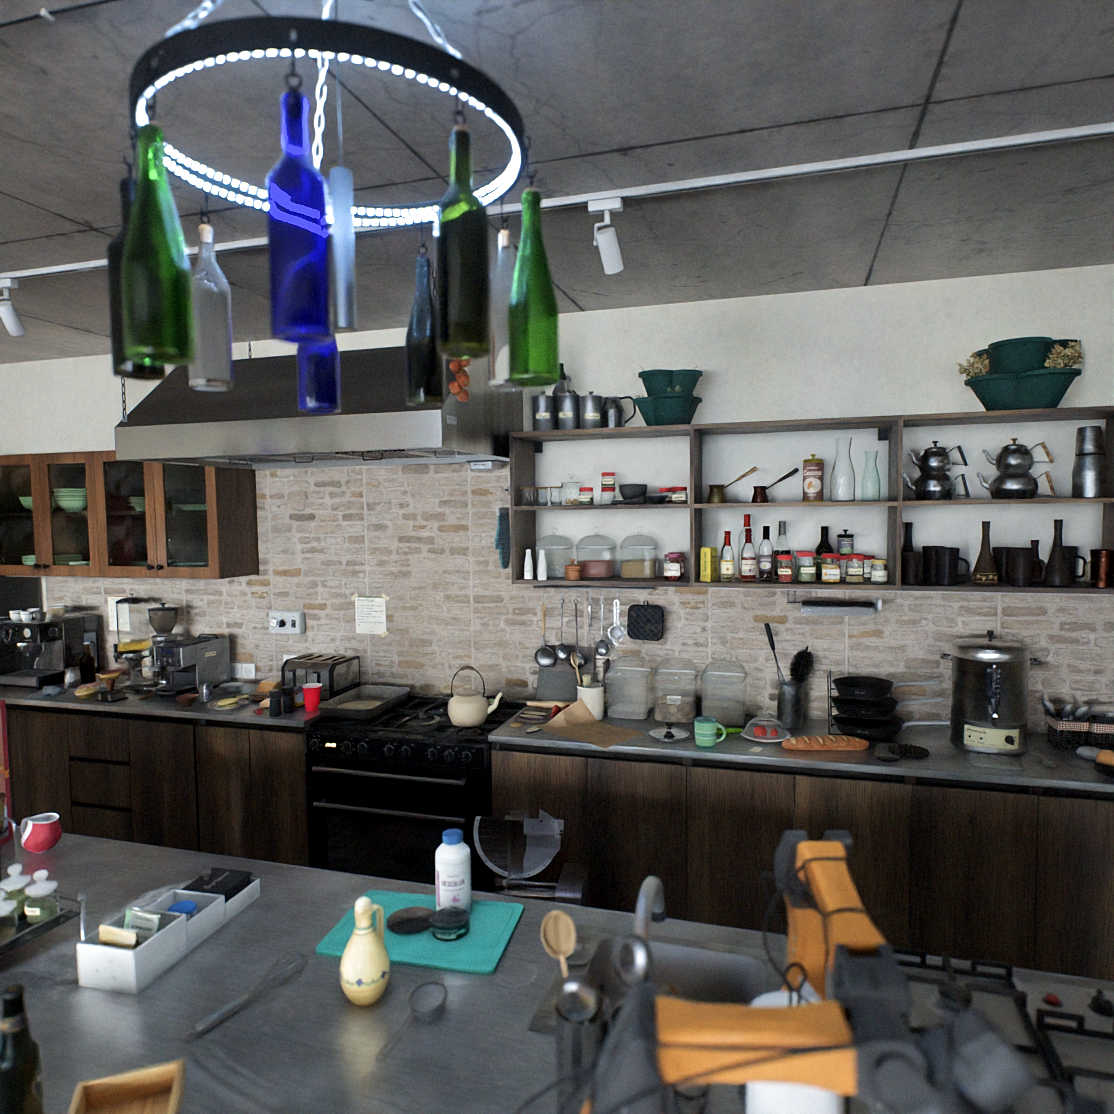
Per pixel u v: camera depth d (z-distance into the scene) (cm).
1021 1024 138.7
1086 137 195.2
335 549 416.0
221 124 187.1
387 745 343.3
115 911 183.5
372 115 183.8
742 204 240.8
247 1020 143.4
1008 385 290.9
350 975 145.0
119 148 198.7
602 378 368.5
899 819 285.8
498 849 309.9
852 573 317.1
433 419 292.1
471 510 392.0
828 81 171.6
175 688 402.2
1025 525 318.8
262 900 187.8
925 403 328.6
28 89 170.7
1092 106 184.0
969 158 210.8
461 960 159.9
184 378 358.1
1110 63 166.0
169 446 328.4
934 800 281.9
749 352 348.2
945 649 332.0
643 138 197.0
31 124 185.9
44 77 166.1
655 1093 70.9
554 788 324.8
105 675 446.5
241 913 181.8
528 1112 120.7
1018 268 310.1
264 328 394.3
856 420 306.4
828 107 182.8
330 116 184.0
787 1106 99.9
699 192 231.2
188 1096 124.9
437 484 396.6
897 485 303.6
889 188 230.1
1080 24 152.4
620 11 146.5
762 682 354.7
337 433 304.5
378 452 354.0
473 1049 134.9
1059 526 294.5
